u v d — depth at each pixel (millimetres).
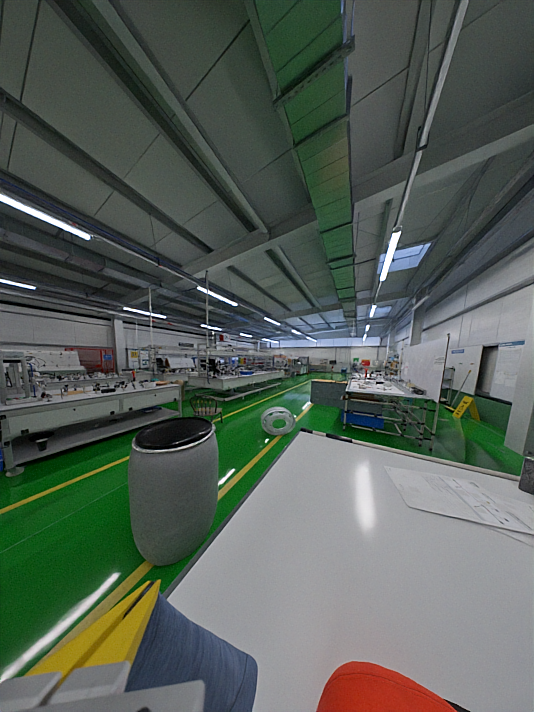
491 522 461
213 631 273
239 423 2964
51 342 6157
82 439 2002
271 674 236
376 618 290
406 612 297
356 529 441
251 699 185
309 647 259
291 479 620
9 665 622
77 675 71
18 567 907
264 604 304
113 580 862
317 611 296
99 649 84
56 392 2231
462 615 295
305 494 552
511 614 297
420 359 2758
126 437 2377
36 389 2370
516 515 483
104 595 808
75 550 991
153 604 120
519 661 250
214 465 1044
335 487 585
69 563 929
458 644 265
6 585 836
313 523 455
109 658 79
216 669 157
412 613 296
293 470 670
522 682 234
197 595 313
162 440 904
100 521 1167
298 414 3508
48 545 1015
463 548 401
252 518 466
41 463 1775
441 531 440
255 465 1810
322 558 376
